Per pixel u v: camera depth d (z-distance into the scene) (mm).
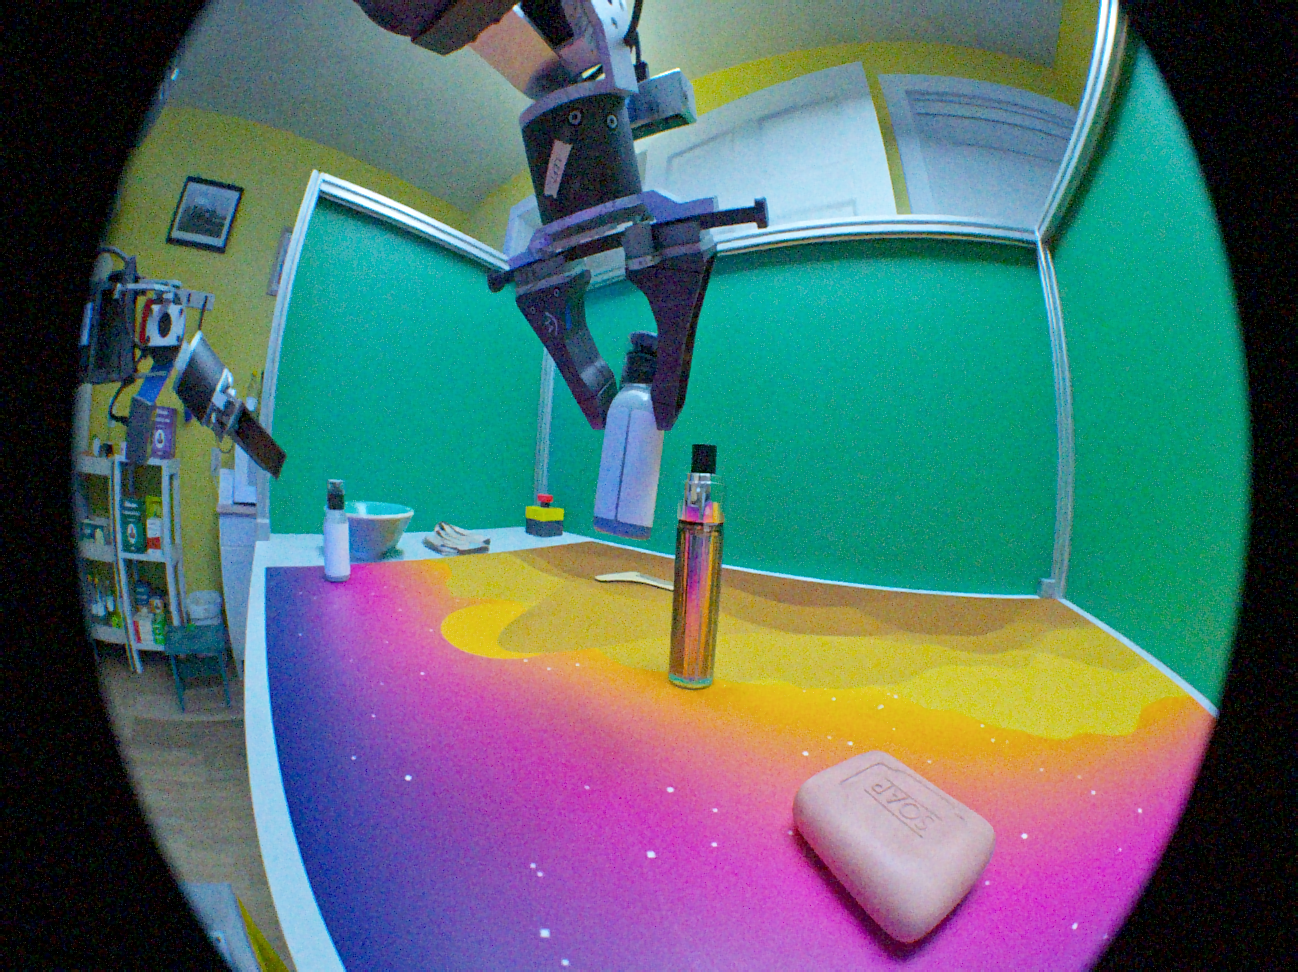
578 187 149
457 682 229
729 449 738
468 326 787
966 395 502
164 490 467
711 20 983
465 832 113
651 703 248
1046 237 361
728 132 1086
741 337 733
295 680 149
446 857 96
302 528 465
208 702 491
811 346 658
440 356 730
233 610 774
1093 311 260
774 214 975
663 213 162
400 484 660
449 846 102
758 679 287
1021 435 441
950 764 147
